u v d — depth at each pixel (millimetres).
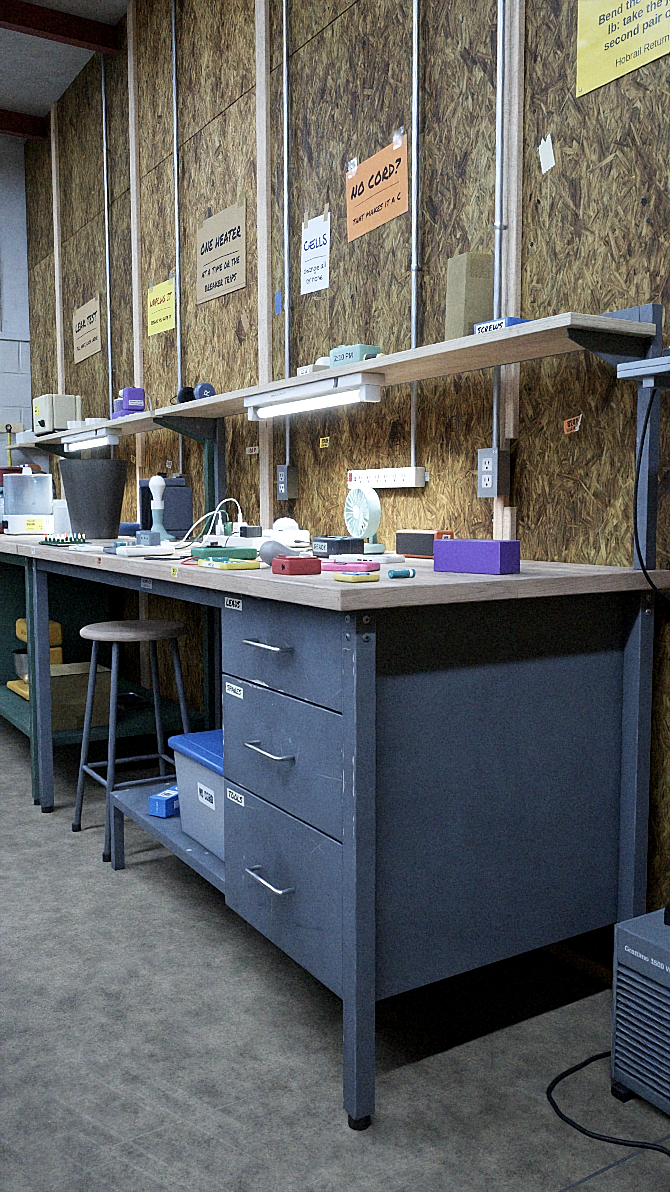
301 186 3026
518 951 1786
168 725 3562
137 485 4354
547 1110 1629
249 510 3447
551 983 2061
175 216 3813
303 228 3024
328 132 2876
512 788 1747
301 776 1669
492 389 2309
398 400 2639
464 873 1702
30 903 2482
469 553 1759
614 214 1966
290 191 3086
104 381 4731
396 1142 1548
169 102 3880
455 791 1677
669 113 1840
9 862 2768
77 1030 1881
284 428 3197
